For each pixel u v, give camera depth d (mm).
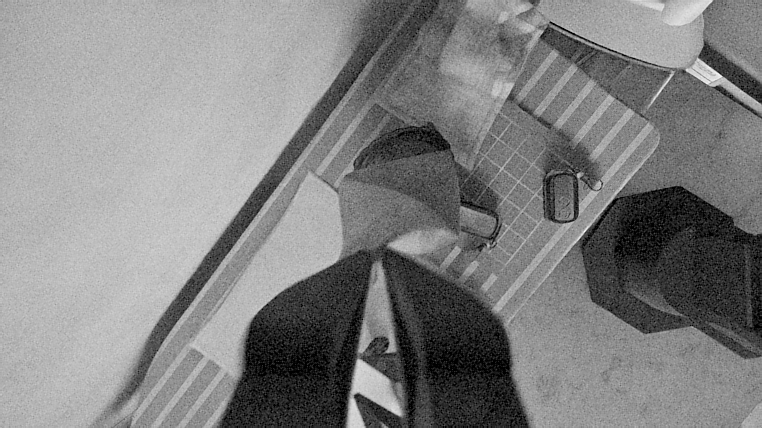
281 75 306
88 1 145
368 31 404
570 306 488
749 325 341
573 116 382
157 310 419
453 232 320
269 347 68
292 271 411
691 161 467
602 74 467
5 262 195
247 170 373
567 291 487
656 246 409
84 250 242
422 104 386
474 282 399
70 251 231
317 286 92
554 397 497
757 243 335
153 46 183
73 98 166
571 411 496
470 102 380
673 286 399
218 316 419
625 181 385
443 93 380
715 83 957
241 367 68
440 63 372
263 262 411
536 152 384
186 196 305
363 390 410
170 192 281
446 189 344
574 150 382
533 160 385
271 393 65
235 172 353
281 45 277
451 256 399
